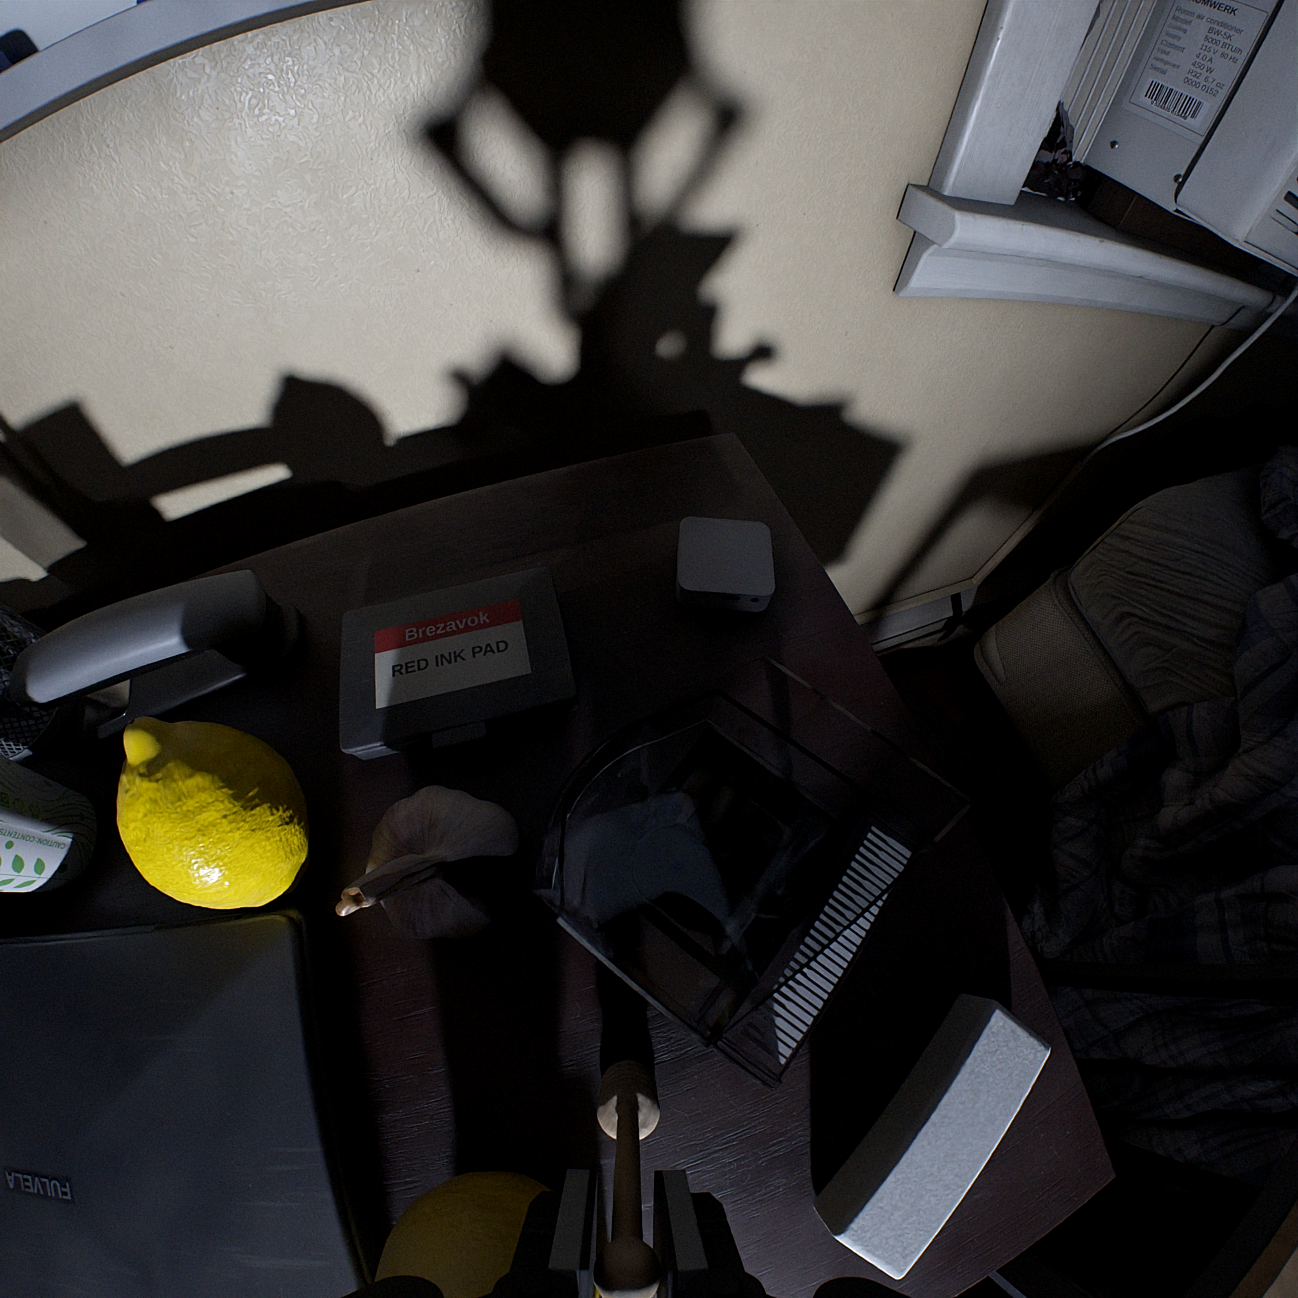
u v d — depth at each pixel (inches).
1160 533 20.25
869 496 22.78
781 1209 5.26
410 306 9.73
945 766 30.49
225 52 4.41
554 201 8.81
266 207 6.85
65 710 8.12
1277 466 18.48
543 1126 5.81
